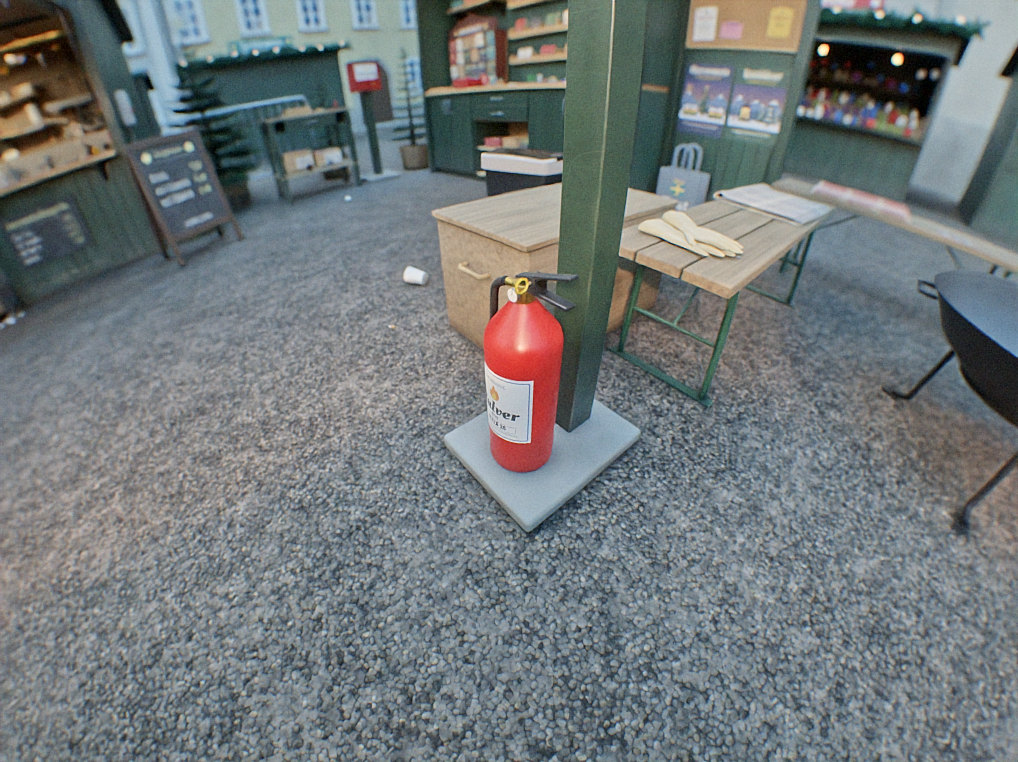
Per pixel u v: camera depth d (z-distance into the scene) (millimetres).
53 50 2478
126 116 2204
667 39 1994
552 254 985
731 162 2226
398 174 4120
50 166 1982
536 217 1100
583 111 536
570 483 845
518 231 997
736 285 721
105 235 2320
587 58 484
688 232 912
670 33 1982
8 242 1820
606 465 909
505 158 1521
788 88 1738
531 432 777
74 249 2184
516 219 1087
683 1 1875
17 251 1889
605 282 728
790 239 966
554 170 1478
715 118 2164
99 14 2008
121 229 2386
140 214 2439
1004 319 544
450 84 3805
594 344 821
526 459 835
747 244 913
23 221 1844
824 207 1267
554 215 1115
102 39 2001
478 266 1138
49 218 1969
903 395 1022
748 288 1700
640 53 486
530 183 1531
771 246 909
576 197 628
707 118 2205
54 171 1799
